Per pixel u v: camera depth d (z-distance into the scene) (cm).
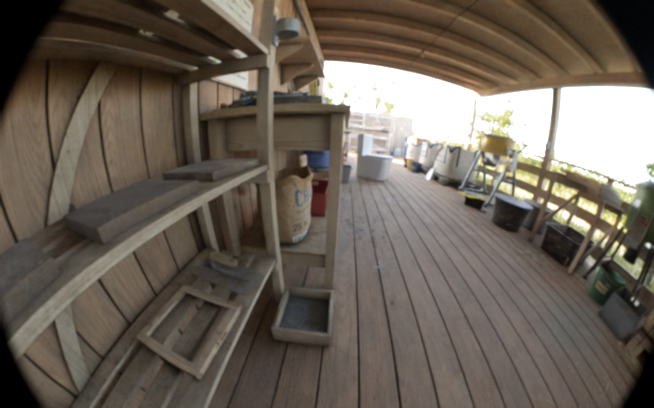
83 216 14.0
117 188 32.7
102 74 18.1
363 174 352.7
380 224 172.8
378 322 79.3
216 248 77.3
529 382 37.8
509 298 84.0
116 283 32.0
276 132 70.8
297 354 63.7
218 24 22.7
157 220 19.5
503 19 92.1
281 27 37.1
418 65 308.2
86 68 13.8
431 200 251.0
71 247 10.8
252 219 126.8
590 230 73.6
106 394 17.4
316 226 120.1
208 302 48.6
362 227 165.3
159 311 39.1
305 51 108.6
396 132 806.9
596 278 61.5
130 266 37.7
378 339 71.0
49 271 5.8
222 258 56.7
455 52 210.2
